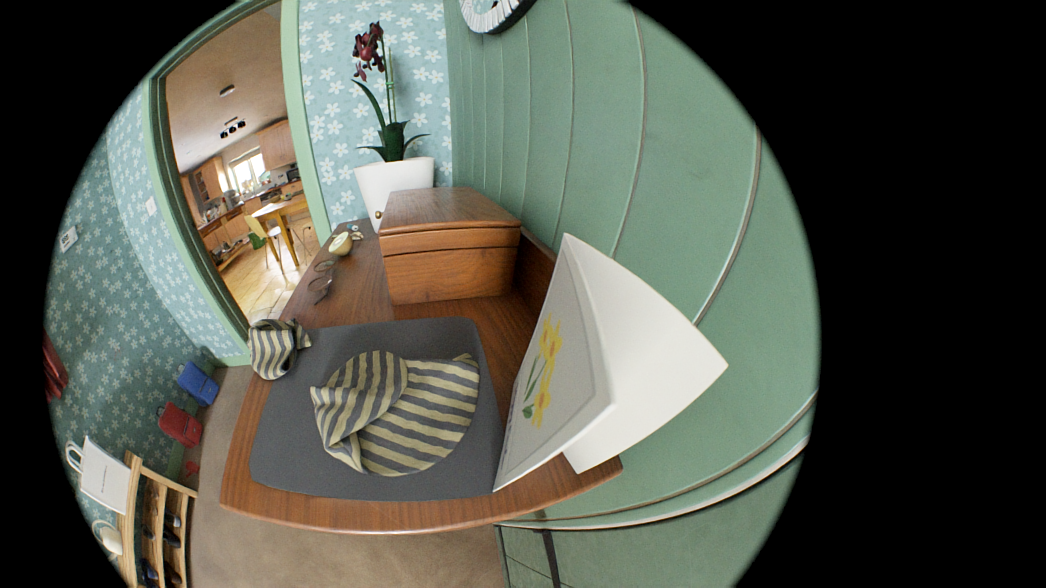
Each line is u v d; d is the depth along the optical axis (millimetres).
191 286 796
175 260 658
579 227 190
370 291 336
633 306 80
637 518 111
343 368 229
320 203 704
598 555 146
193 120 764
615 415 103
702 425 72
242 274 2446
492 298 308
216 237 3725
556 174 197
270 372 216
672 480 87
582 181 161
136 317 559
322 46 252
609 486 163
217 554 440
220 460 814
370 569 566
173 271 692
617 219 136
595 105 95
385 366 230
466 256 262
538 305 264
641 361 81
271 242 2312
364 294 332
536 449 82
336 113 479
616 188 124
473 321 274
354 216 784
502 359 235
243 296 1991
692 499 61
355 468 155
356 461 156
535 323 270
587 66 68
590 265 97
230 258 2625
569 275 88
